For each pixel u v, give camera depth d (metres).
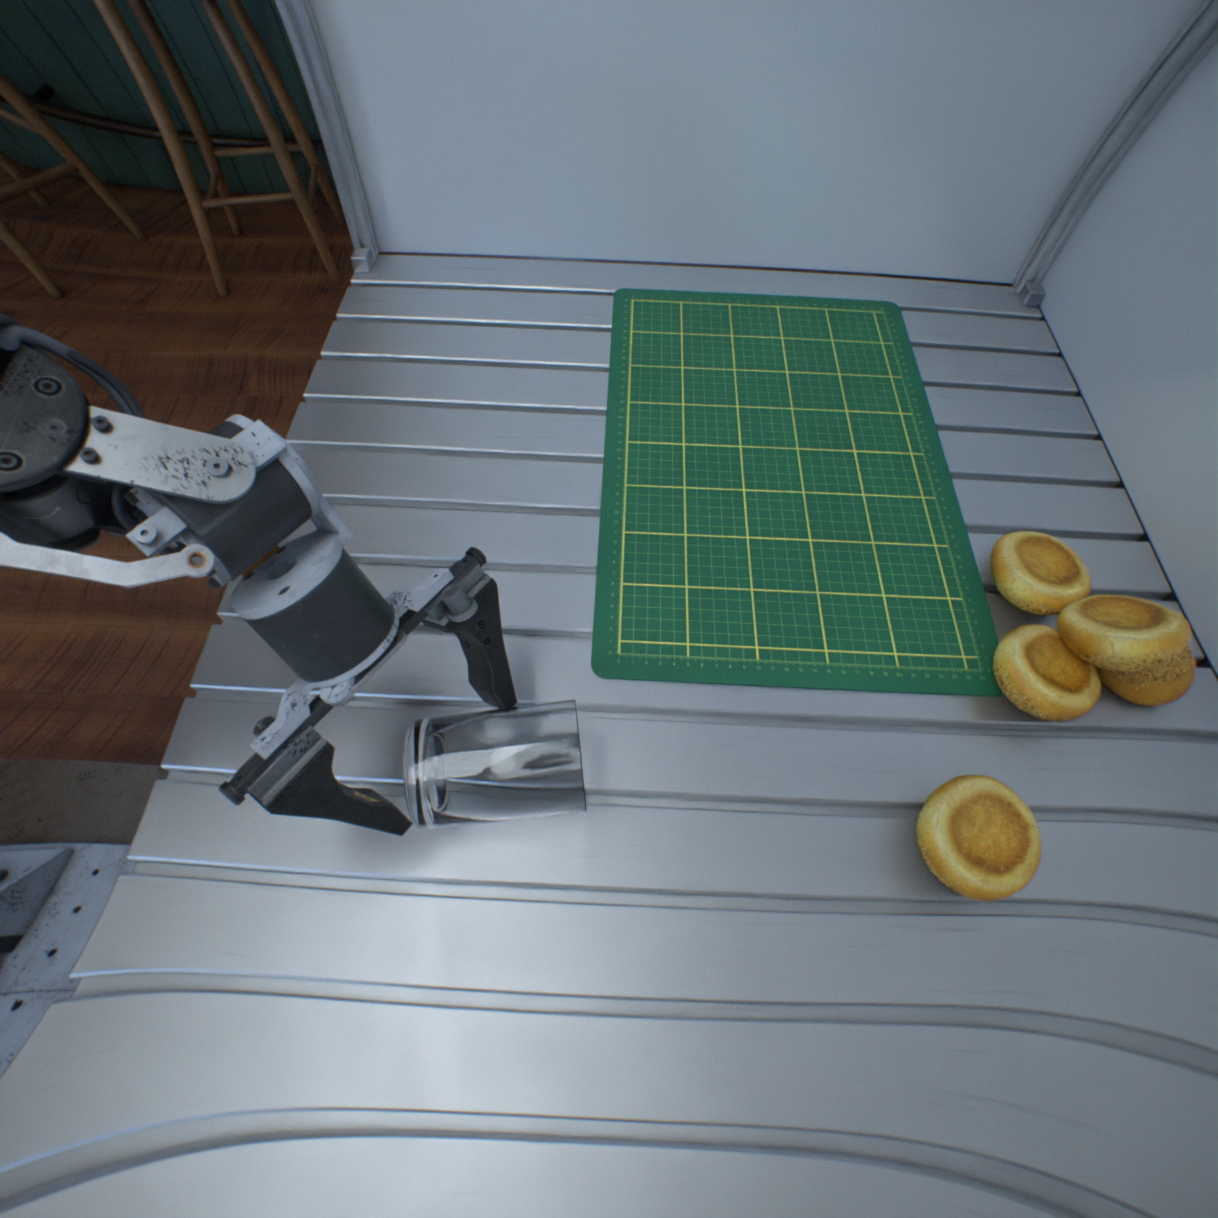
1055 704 0.445
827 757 0.462
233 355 1.737
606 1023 0.377
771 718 0.485
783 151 0.652
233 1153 0.346
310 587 0.311
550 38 0.580
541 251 0.753
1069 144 0.638
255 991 0.390
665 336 0.688
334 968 0.388
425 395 0.638
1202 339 0.531
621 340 0.683
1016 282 0.748
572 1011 0.390
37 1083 0.365
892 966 0.395
